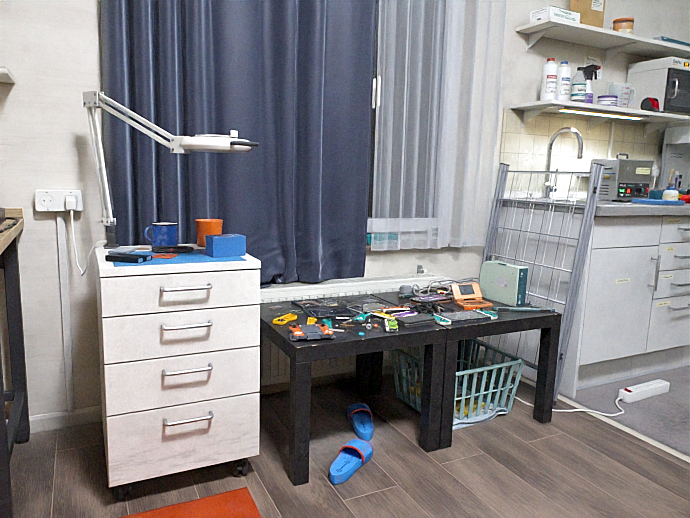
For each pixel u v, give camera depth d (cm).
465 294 217.7
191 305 149.5
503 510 155.5
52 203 180.8
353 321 184.1
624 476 175.3
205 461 158.6
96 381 200.0
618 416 219.8
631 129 310.2
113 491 158.8
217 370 155.9
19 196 179.8
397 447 189.4
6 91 173.6
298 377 158.7
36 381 190.9
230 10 190.4
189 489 161.0
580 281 223.0
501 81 263.4
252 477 168.2
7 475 134.3
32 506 150.7
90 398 200.0
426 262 260.0
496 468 177.8
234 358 157.6
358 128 224.4
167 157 187.7
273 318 186.7
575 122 289.1
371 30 219.8
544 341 208.0
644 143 317.2
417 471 174.5
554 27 251.7
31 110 177.5
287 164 208.5
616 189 263.2
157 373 148.2
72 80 181.4
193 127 188.8
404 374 231.7
